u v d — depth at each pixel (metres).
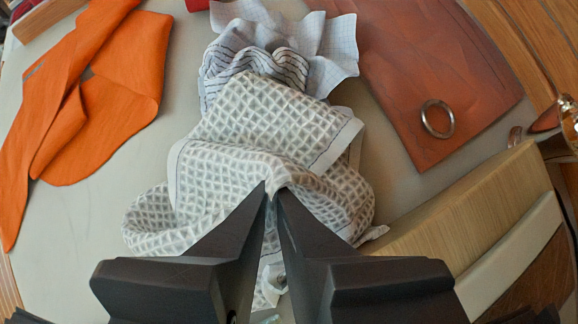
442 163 0.219
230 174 0.139
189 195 0.154
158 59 0.209
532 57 0.227
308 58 0.202
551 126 0.166
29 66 0.216
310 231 0.084
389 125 0.223
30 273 0.165
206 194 0.152
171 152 0.155
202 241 0.077
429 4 0.260
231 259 0.066
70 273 0.172
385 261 0.052
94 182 0.193
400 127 0.215
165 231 0.121
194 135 0.173
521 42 0.230
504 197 0.149
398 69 0.230
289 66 0.193
